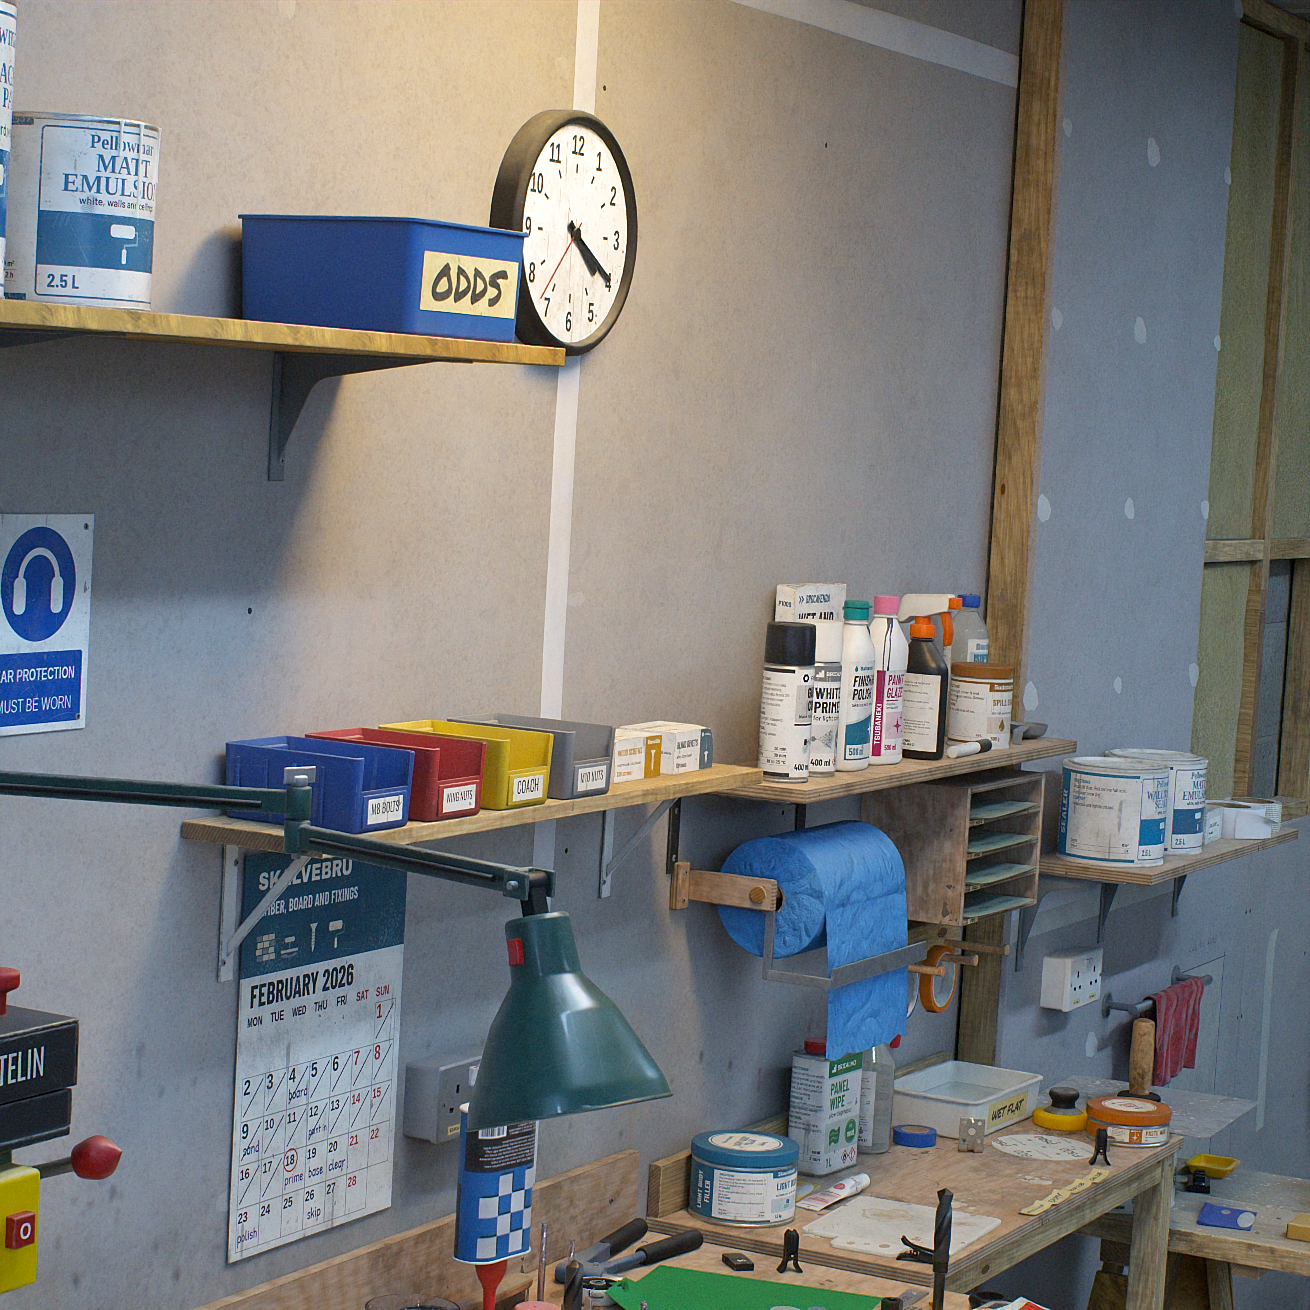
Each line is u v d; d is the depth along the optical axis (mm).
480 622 3465
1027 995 4833
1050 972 4875
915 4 4341
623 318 3689
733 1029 4114
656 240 3744
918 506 4498
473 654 3458
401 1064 3399
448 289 2920
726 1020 4093
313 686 3189
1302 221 5820
